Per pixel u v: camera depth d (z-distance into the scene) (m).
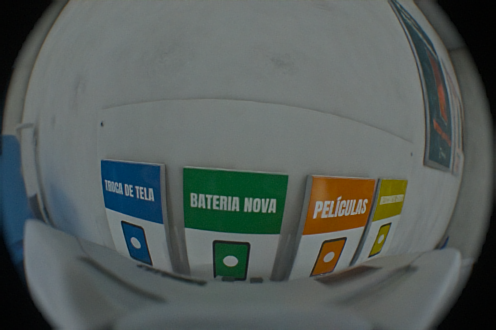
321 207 0.134
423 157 0.152
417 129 0.141
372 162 0.143
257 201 0.135
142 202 0.130
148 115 0.128
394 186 0.143
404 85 0.127
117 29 0.102
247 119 0.132
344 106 0.136
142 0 0.092
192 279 0.055
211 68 0.128
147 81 0.126
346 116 0.139
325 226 0.136
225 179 0.132
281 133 0.135
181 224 0.150
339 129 0.135
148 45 0.117
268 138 0.136
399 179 0.145
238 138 0.135
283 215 0.150
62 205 0.153
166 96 0.131
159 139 0.133
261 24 0.118
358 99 0.135
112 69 0.118
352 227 0.138
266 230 0.138
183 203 0.133
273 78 0.131
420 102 0.131
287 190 0.145
